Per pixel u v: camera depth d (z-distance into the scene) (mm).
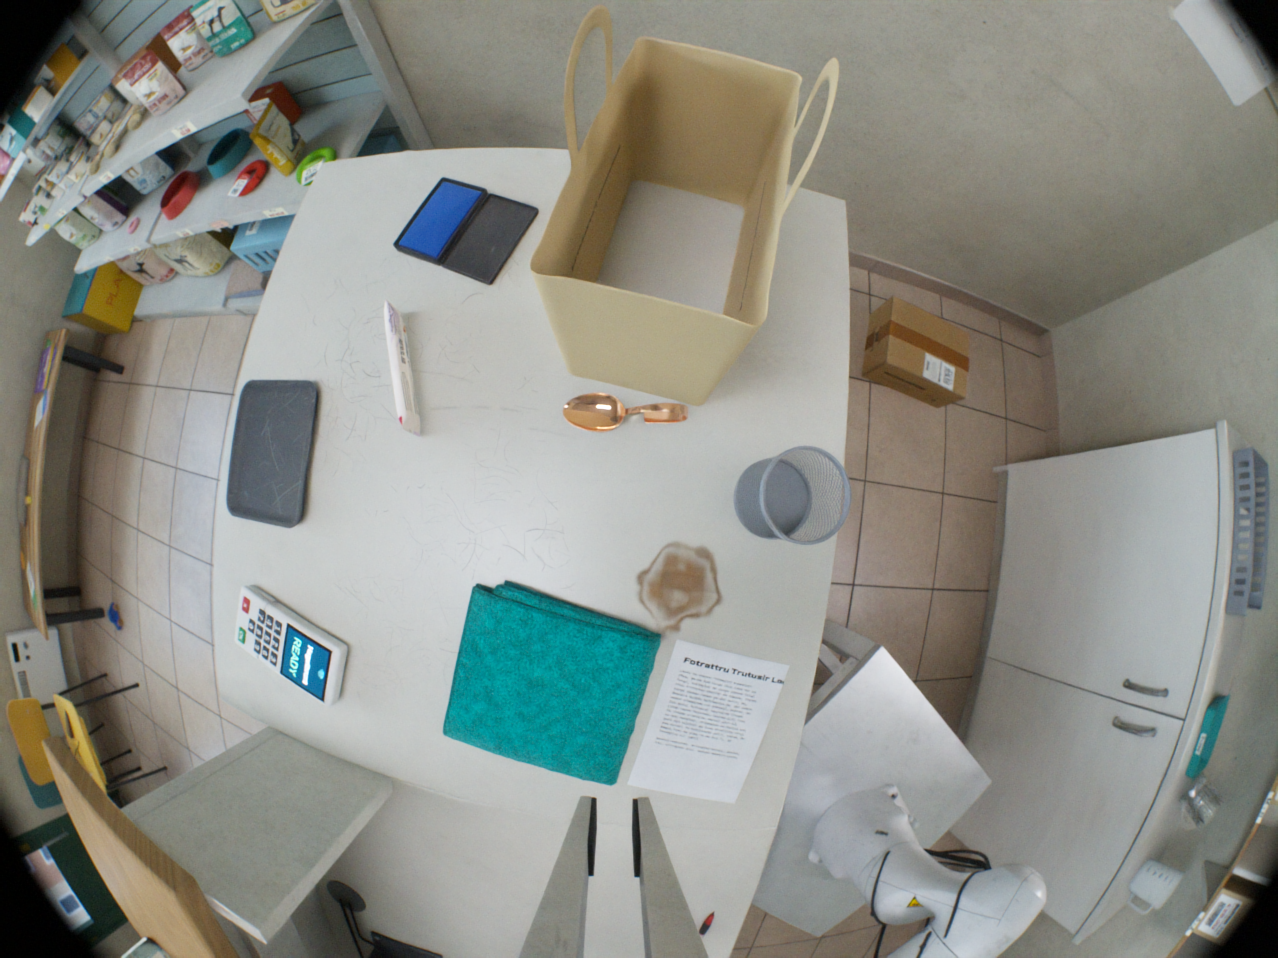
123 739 914
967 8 369
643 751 434
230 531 420
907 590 1246
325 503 435
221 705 1041
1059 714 781
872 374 1251
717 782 435
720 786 435
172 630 1045
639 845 125
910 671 1224
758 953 1084
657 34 620
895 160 835
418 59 649
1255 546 380
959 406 1315
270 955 183
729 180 460
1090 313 1089
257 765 316
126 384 1103
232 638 407
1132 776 463
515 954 387
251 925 118
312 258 459
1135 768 466
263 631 390
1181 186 404
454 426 454
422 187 477
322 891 370
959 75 528
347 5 411
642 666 426
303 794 312
